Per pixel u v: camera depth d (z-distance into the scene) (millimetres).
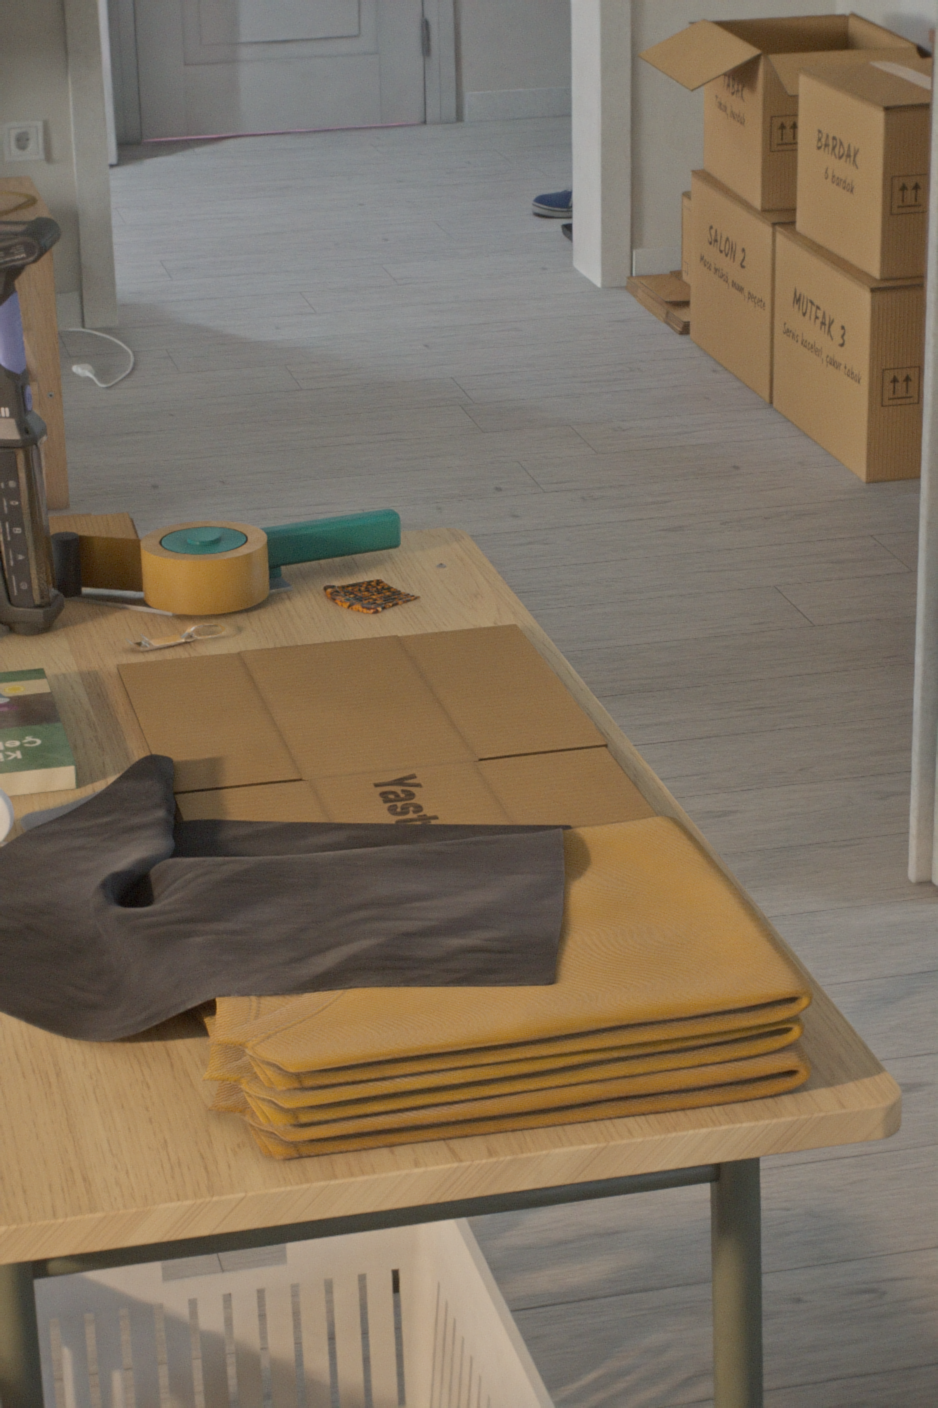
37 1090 1881
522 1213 3207
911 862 3912
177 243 7281
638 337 6421
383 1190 1785
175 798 2274
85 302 6546
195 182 7905
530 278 6905
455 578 2736
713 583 5001
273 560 2726
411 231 7352
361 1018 1839
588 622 4843
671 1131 1821
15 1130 1836
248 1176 1782
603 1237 3160
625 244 6786
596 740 2362
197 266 7066
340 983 1876
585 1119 1830
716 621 4837
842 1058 1900
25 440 2537
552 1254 3132
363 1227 1904
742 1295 1975
